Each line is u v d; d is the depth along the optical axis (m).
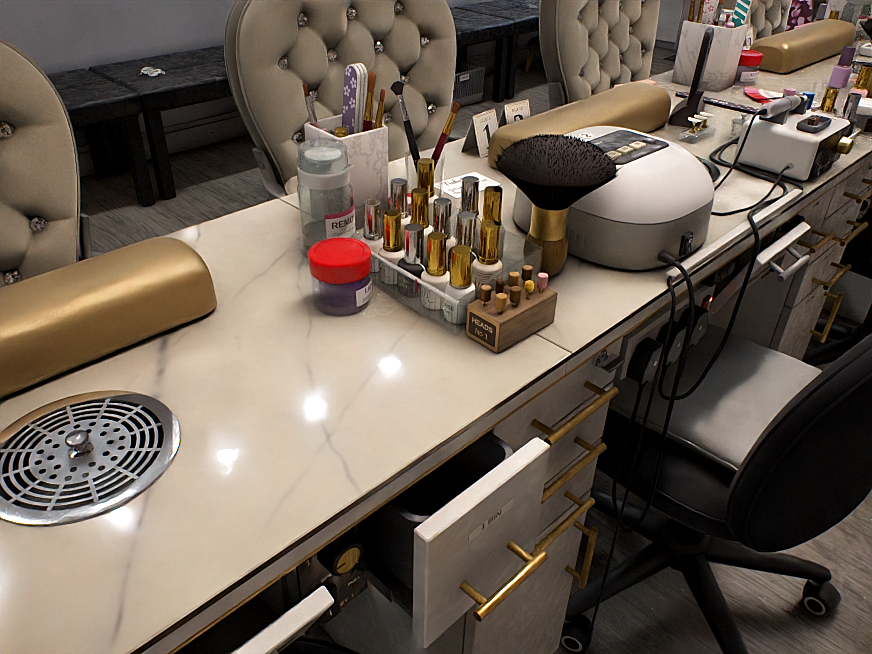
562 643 1.268
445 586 0.609
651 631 1.308
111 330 0.654
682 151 0.859
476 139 1.147
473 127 1.114
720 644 1.185
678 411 1.059
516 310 0.685
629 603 1.355
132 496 0.524
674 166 0.821
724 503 0.999
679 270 0.815
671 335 0.909
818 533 0.991
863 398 0.803
